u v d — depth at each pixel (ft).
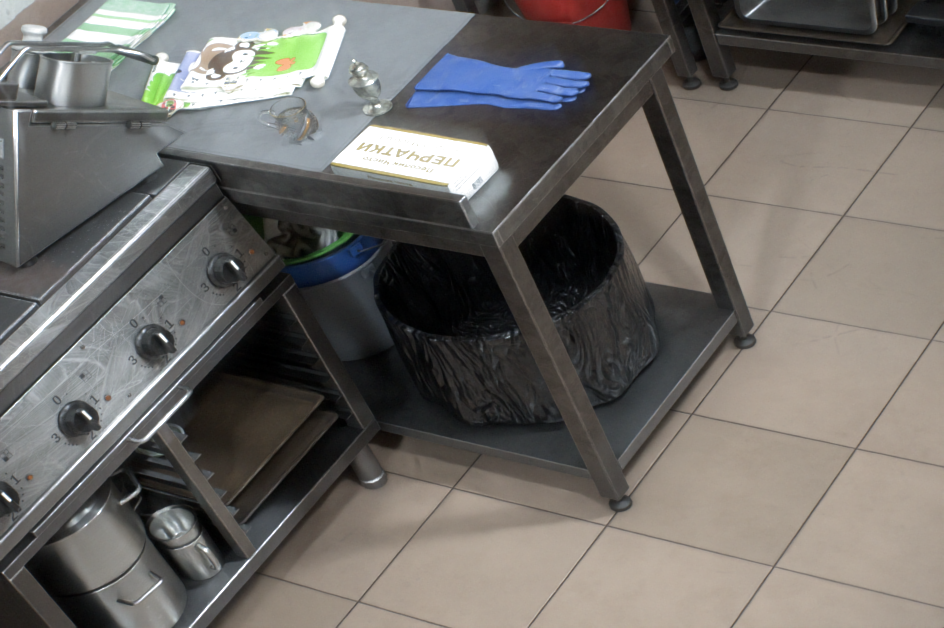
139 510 13.054
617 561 12.933
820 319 14.080
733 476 13.218
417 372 13.439
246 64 13.003
